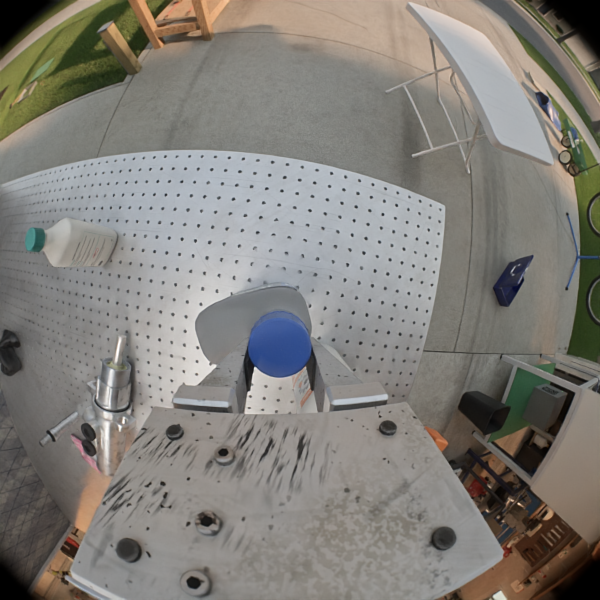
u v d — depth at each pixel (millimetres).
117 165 291
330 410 83
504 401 1330
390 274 363
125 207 307
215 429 63
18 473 264
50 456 361
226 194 323
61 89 740
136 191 305
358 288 362
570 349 1702
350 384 98
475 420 1262
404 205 348
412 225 354
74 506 401
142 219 315
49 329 318
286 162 323
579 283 1561
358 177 335
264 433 63
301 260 348
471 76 466
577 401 641
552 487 550
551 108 1016
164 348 349
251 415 71
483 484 1135
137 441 51
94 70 774
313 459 54
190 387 84
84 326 328
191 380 361
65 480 378
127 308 333
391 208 347
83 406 349
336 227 345
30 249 146
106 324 333
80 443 348
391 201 345
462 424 1559
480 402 1284
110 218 306
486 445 1366
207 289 342
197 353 355
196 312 345
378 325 373
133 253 321
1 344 254
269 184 327
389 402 399
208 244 332
